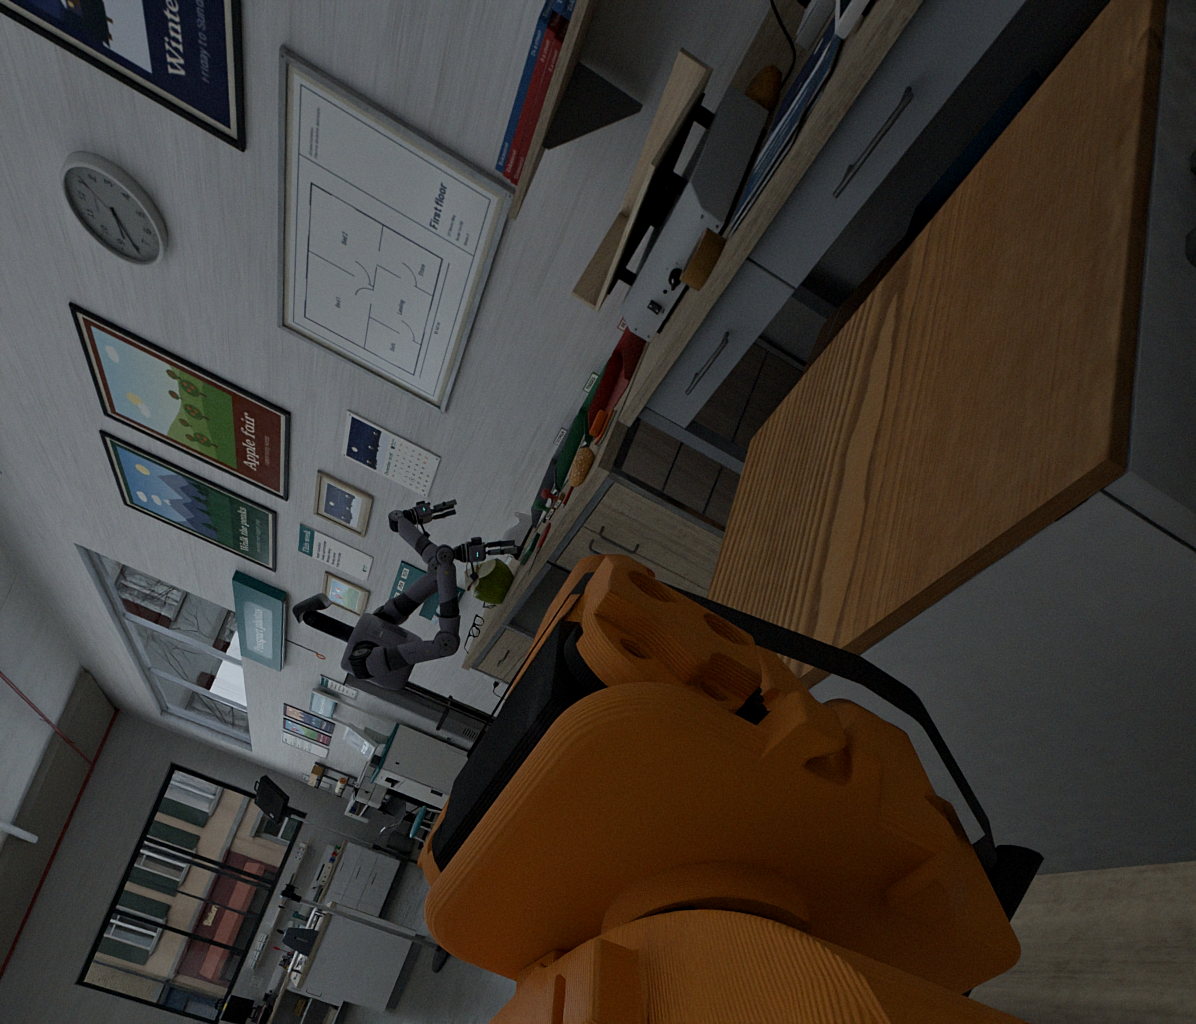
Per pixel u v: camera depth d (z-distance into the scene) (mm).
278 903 10408
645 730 71
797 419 1162
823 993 51
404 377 2924
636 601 78
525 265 2350
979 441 711
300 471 3717
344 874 9992
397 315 2663
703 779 74
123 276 2895
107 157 2445
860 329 1072
